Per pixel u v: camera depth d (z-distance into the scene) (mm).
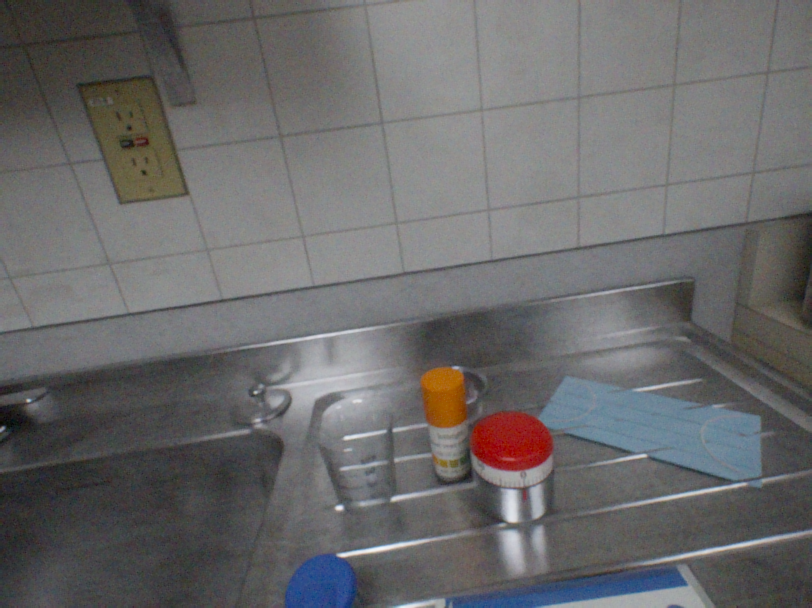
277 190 472
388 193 484
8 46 405
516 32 442
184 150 450
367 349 535
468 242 513
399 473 382
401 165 476
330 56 434
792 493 314
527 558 292
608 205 514
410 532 323
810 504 304
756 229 538
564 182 499
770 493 316
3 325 493
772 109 494
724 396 426
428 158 476
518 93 462
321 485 380
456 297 540
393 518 337
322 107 448
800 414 382
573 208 511
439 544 311
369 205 487
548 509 320
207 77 429
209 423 482
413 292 533
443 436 346
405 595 279
